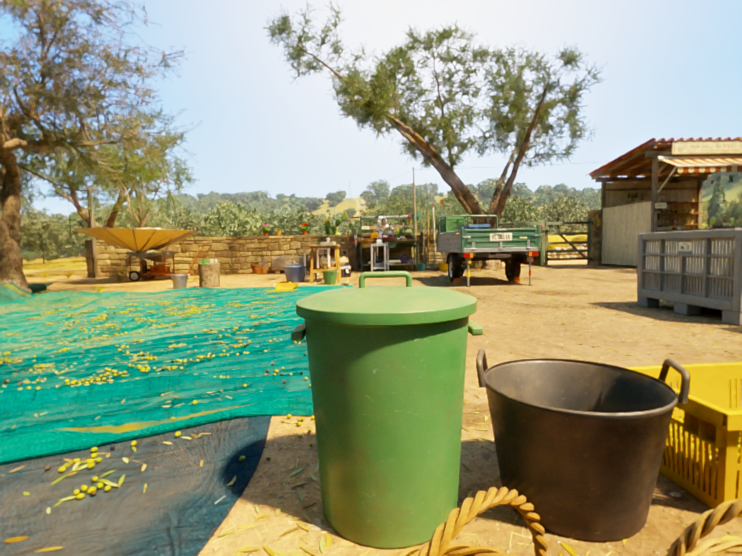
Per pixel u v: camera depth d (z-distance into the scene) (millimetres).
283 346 2946
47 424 1575
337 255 9072
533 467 989
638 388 1157
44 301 5820
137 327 3812
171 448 1471
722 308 3433
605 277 8121
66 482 1257
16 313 4893
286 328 3609
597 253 12261
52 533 1034
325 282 7890
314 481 1244
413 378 902
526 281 7615
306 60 9104
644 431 902
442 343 922
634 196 12142
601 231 12136
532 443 976
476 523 1037
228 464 1334
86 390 1995
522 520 1045
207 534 1012
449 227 8111
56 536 1018
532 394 1312
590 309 4302
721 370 1348
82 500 1164
